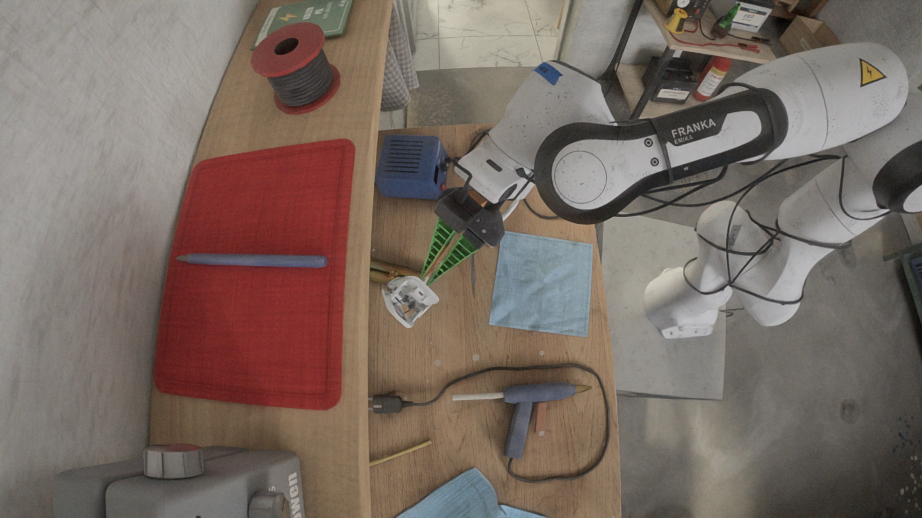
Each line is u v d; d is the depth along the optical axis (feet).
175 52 0.873
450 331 2.354
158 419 0.741
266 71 0.863
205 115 1.067
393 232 2.601
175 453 0.396
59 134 0.533
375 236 2.598
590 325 2.316
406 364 2.296
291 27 0.925
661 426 4.216
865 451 3.654
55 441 0.481
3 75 0.396
